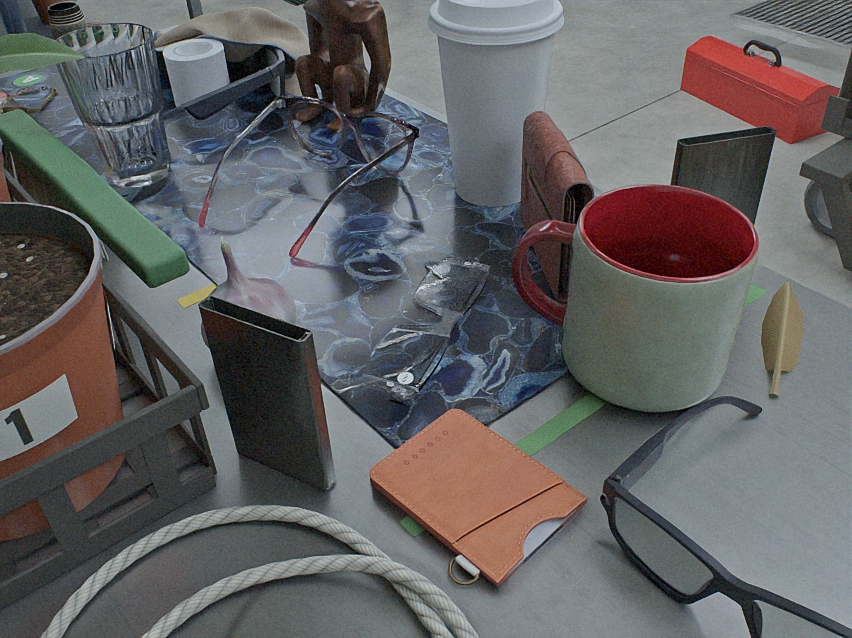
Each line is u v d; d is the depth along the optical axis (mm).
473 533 393
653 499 416
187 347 524
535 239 454
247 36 826
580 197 517
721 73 2644
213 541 407
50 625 366
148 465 396
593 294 428
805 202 2099
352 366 500
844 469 426
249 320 390
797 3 3424
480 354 504
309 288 565
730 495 416
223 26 833
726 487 420
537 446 446
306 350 369
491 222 621
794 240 2096
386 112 779
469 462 426
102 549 403
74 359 372
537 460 439
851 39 3094
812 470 426
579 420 460
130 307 441
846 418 453
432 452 432
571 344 466
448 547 394
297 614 373
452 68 576
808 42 3111
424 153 711
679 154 494
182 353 519
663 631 360
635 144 2535
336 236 614
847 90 1966
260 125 768
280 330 382
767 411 460
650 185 463
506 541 389
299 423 402
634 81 2902
